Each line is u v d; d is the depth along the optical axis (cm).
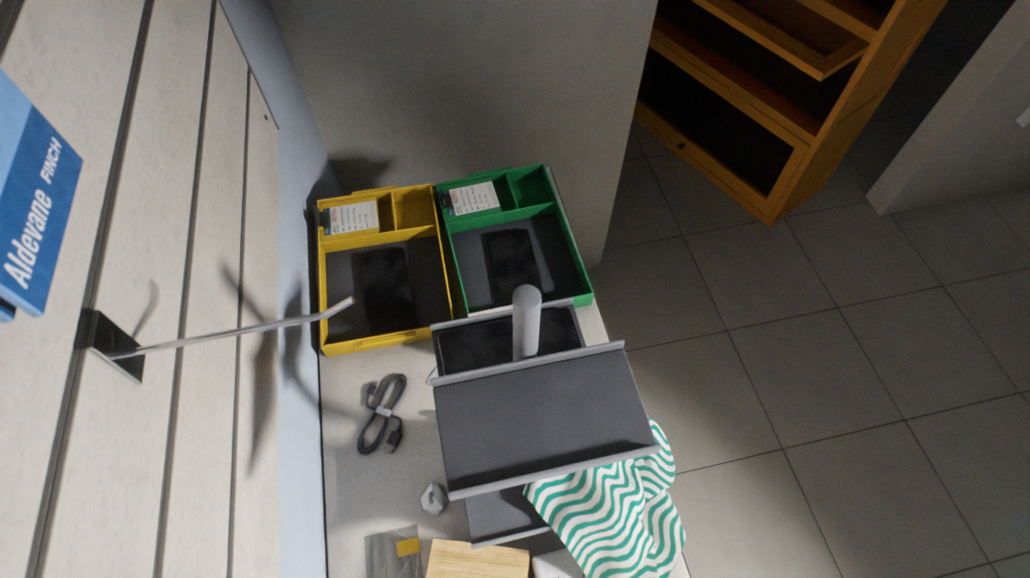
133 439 34.2
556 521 66.5
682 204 219.4
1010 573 152.4
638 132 240.0
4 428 25.0
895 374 182.6
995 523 159.0
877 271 203.5
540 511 67.2
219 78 61.8
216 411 46.0
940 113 183.6
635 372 182.4
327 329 90.3
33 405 26.9
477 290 94.4
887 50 158.1
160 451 36.9
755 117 192.8
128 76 41.9
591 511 66.9
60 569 26.7
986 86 167.3
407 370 87.2
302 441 73.4
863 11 151.9
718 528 157.9
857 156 233.4
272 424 58.2
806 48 150.3
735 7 159.8
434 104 128.7
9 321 23.9
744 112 195.3
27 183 24.6
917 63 265.1
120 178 38.3
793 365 184.0
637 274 202.2
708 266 204.2
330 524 75.5
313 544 70.1
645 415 47.4
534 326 45.1
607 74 132.5
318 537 72.6
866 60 153.5
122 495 32.2
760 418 174.6
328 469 79.3
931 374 182.7
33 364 27.4
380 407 83.1
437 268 96.7
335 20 107.7
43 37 32.8
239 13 81.5
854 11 151.9
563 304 67.8
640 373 182.2
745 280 201.1
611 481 71.0
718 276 201.9
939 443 170.8
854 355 186.0
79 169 28.4
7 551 24.0
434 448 80.9
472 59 121.3
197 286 46.8
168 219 44.0
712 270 203.3
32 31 32.0
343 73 117.3
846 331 190.6
